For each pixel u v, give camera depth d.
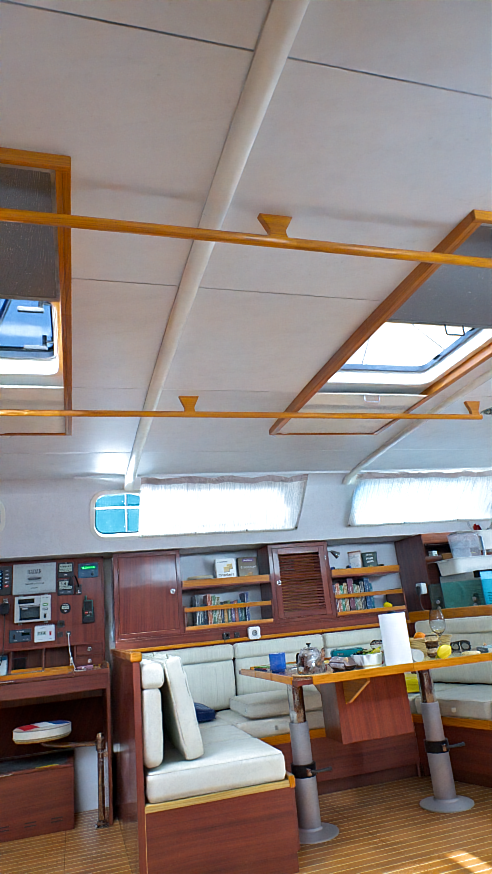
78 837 3.019
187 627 3.987
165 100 1.179
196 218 1.554
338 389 2.861
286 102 1.208
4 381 2.419
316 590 4.603
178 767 2.366
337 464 4.047
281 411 3.061
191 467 3.757
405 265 1.869
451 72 1.166
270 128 1.273
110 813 3.185
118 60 1.083
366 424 3.298
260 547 4.494
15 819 3.102
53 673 3.321
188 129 1.257
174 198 1.470
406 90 1.202
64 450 3.250
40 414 2.532
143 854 2.217
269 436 3.402
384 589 4.777
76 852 2.808
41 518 3.771
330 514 4.375
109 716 3.333
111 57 1.076
